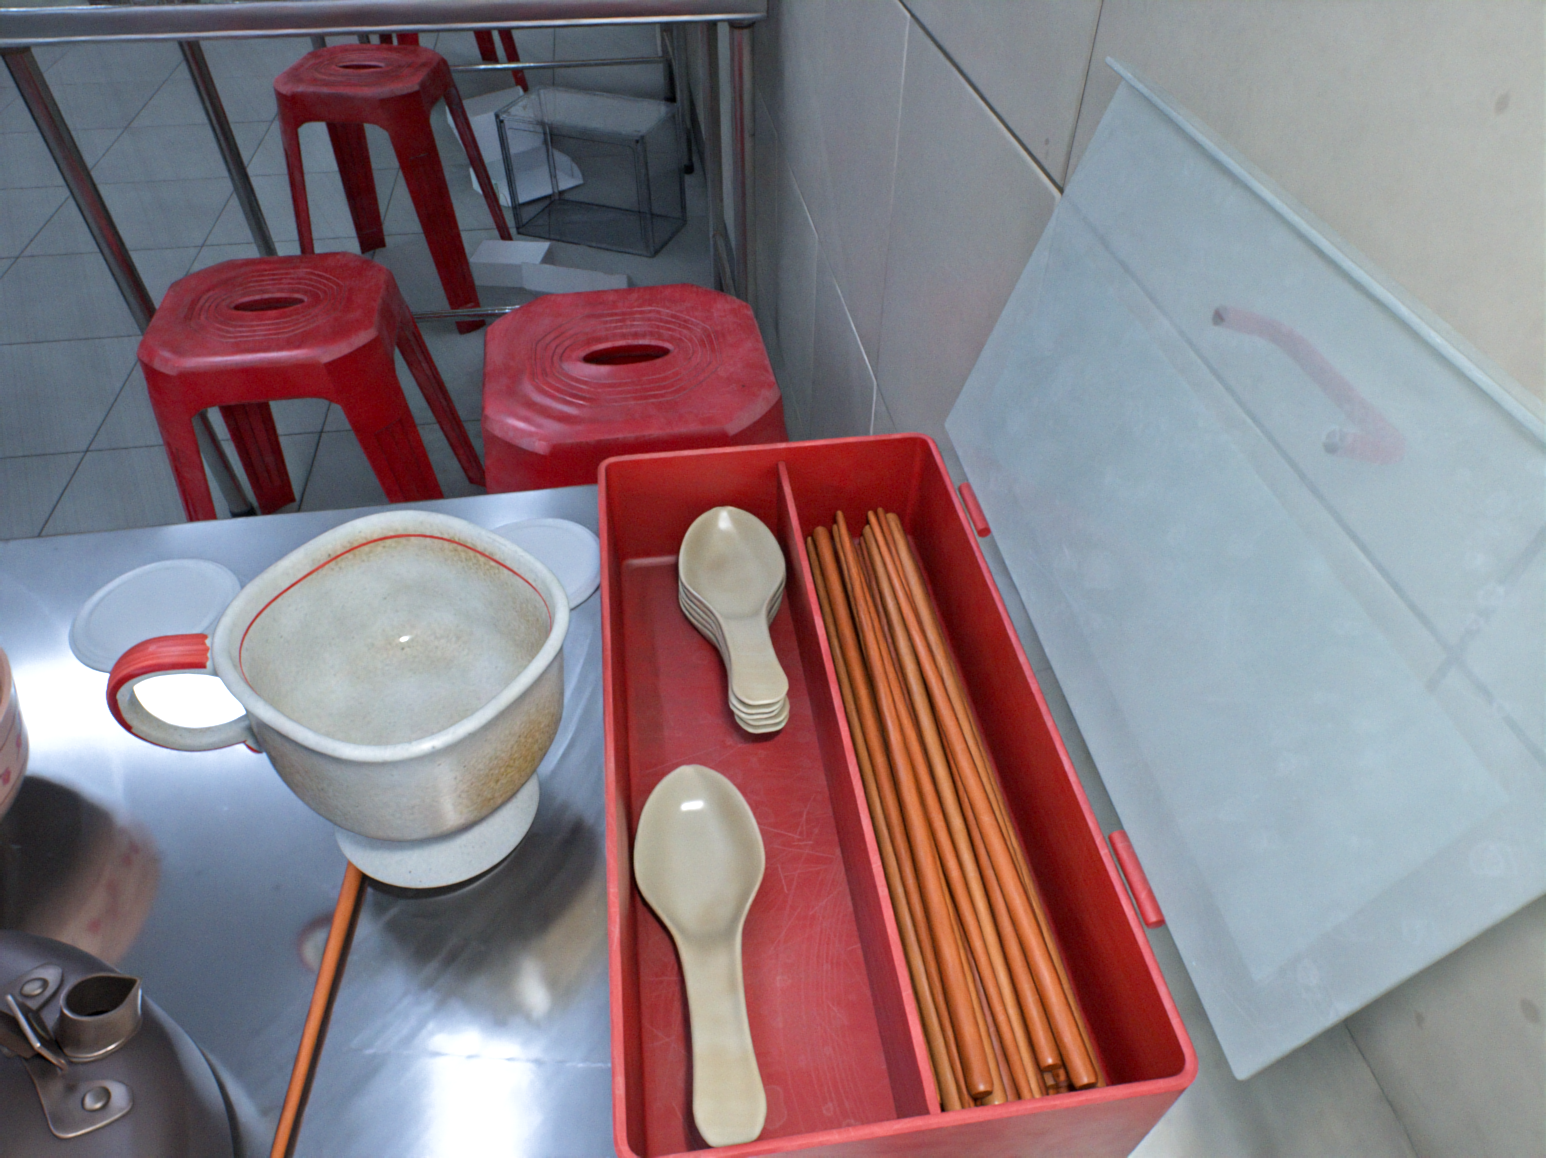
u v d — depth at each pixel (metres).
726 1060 0.261
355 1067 0.296
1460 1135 0.284
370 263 1.291
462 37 3.414
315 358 1.140
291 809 0.360
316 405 1.844
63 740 0.381
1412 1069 0.300
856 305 0.956
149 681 0.402
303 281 1.261
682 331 0.981
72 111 2.896
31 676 0.403
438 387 1.476
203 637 0.283
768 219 1.495
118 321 2.055
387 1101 0.290
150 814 0.358
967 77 0.597
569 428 0.859
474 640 0.350
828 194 1.033
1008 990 0.287
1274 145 0.320
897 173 0.764
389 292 1.271
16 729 0.330
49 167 2.610
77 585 0.440
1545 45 0.224
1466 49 0.245
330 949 0.316
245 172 1.715
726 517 0.427
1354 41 0.281
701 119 2.515
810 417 1.301
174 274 2.200
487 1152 0.280
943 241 0.669
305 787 0.288
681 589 0.402
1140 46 0.395
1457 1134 0.285
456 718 0.333
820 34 0.993
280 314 1.202
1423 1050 0.295
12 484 1.674
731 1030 0.270
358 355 1.171
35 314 2.073
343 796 0.279
